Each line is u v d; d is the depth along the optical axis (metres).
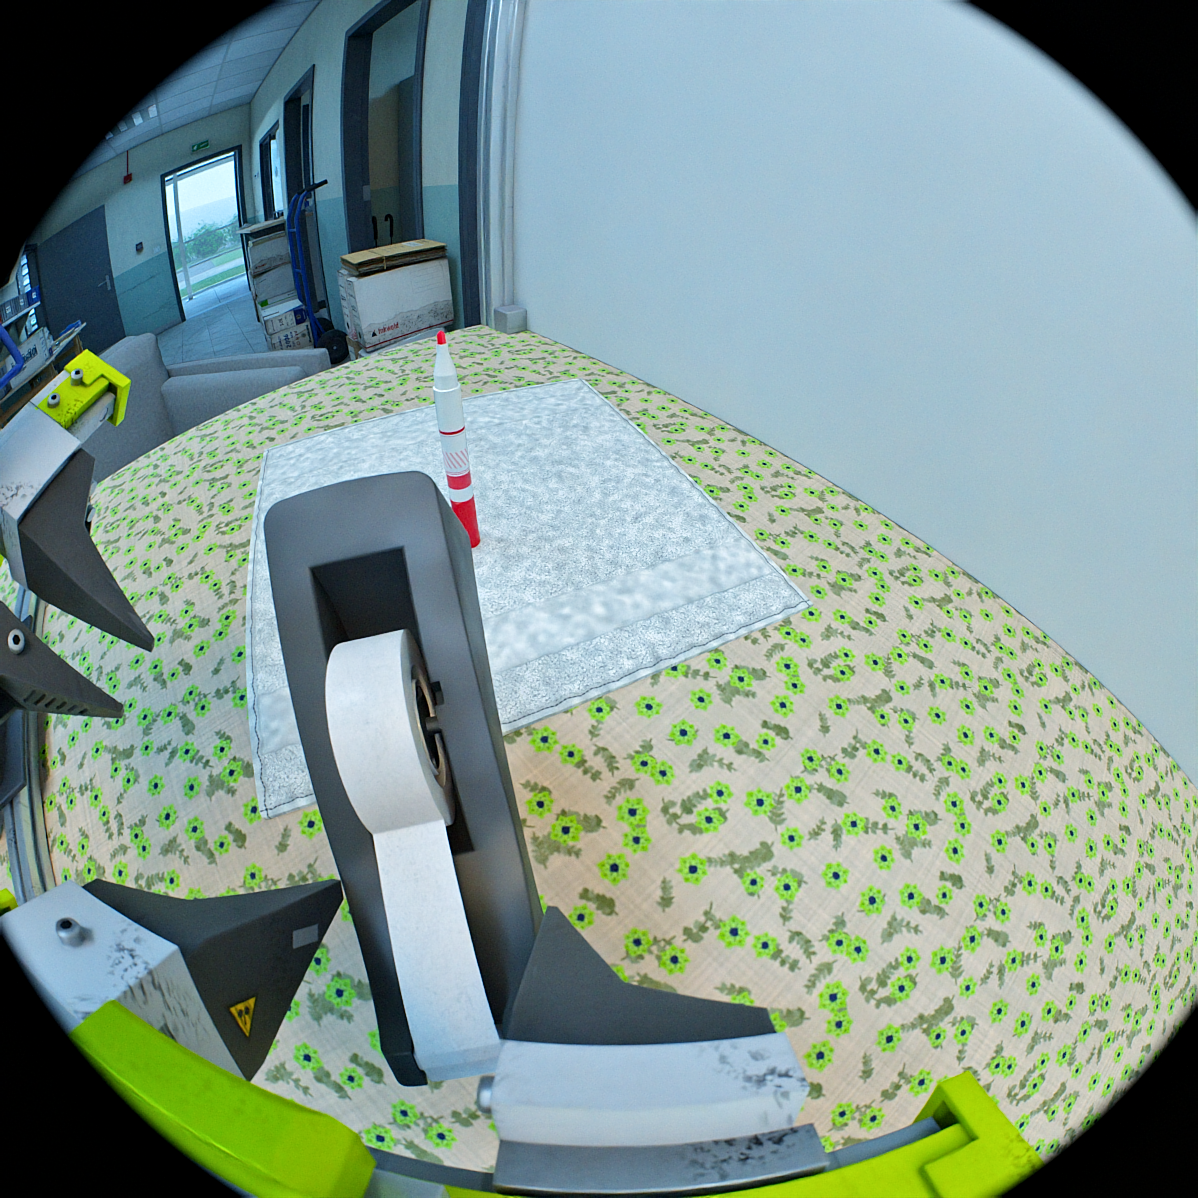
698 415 0.536
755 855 0.232
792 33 0.213
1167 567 0.237
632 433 0.487
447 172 1.201
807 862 0.230
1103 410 0.239
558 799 0.245
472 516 0.337
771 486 0.452
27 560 0.076
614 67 0.340
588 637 0.312
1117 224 0.147
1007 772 0.266
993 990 0.172
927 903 0.212
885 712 0.294
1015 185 0.195
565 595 0.334
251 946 0.066
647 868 0.225
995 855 0.228
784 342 0.427
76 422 0.098
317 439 0.452
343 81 1.245
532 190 0.533
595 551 0.365
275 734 0.244
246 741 0.241
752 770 0.264
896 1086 0.145
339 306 2.546
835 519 0.428
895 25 0.150
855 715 0.292
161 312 3.597
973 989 0.175
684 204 0.410
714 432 0.512
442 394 0.264
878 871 0.226
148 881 0.171
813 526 0.417
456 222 1.310
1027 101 0.132
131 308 3.223
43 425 0.076
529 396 0.529
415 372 0.577
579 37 0.327
